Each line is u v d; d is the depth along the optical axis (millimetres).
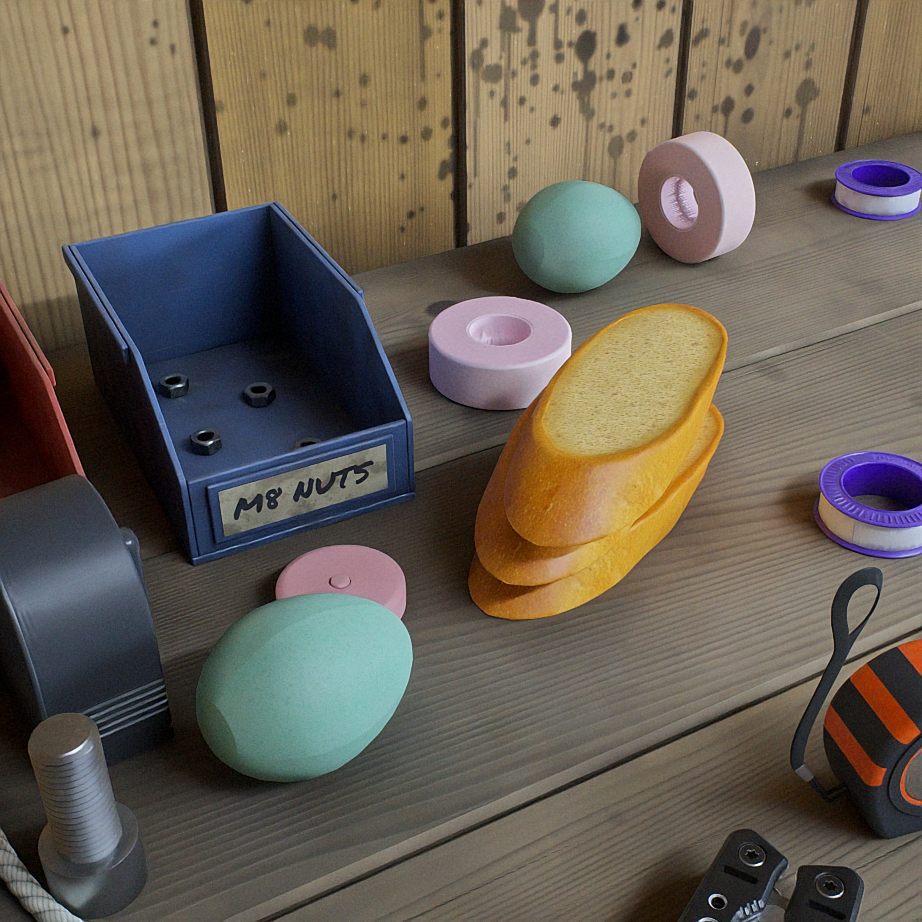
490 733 472
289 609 439
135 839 411
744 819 440
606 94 789
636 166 827
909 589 532
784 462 604
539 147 785
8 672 466
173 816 444
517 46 743
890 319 715
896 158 881
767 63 837
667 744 468
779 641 509
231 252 659
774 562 547
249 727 420
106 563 432
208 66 666
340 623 437
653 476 510
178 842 435
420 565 548
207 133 692
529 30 740
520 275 753
